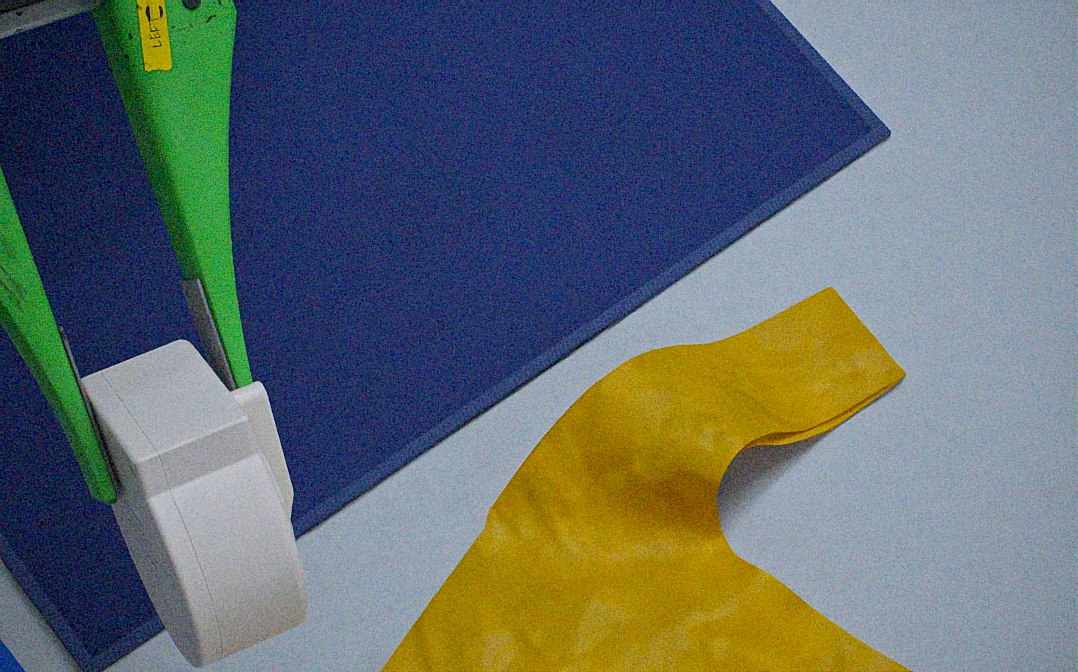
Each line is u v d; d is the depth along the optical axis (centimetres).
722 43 93.5
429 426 86.3
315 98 91.4
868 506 86.6
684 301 89.4
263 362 86.9
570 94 92.2
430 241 89.3
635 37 93.4
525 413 87.1
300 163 90.2
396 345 87.5
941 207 91.7
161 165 65.2
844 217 91.2
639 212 90.3
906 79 93.9
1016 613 85.3
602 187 90.7
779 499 86.5
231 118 90.8
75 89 90.8
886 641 84.6
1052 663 84.7
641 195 90.6
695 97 92.5
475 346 87.7
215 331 65.7
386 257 88.9
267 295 87.9
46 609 82.7
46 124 90.1
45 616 82.6
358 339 87.5
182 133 65.0
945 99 93.6
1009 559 86.1
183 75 64.9
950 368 89.0
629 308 88.7
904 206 91.6
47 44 91.5
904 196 91.8
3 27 64.4
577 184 90.6
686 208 90.5
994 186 92.2
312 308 87.9
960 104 93.6
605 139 91.5
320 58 92.1
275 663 82.8
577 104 92.0
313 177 90.0
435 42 92.7
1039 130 93.3
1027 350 89.5
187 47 64.9
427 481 85.8
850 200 91.5
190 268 66.0
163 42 64.7
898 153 92.5
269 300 87.9
